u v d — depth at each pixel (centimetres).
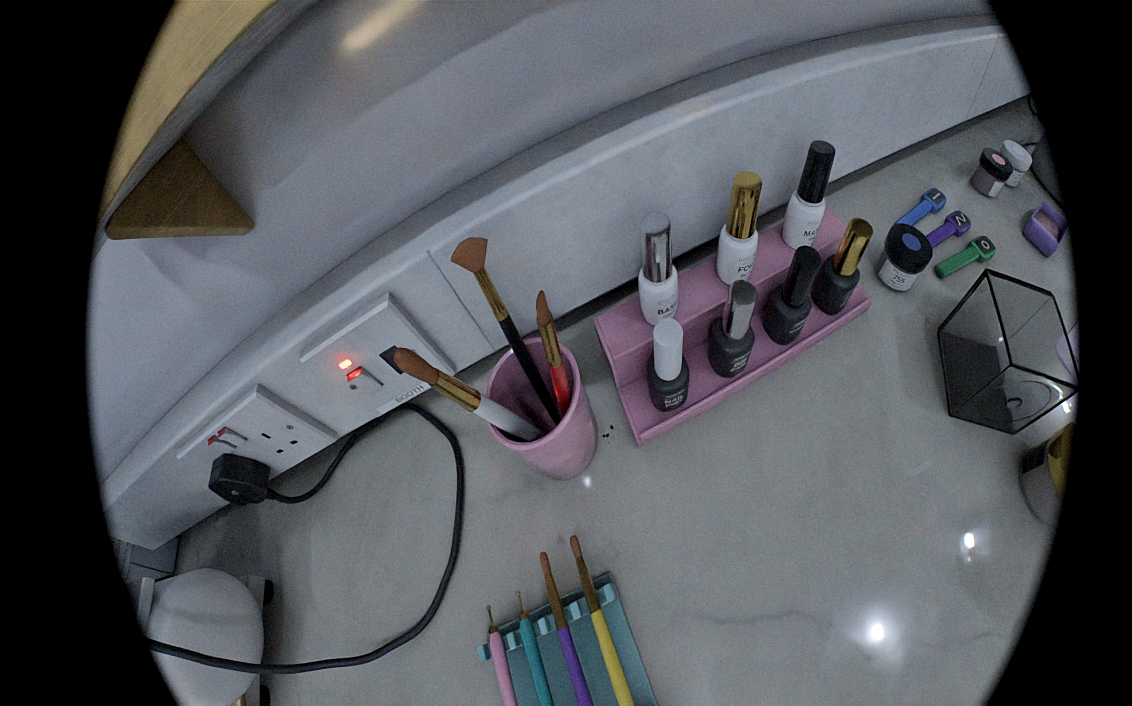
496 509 27.1
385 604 25.1
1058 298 19.7
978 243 24.7
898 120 24.2
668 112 19.8
